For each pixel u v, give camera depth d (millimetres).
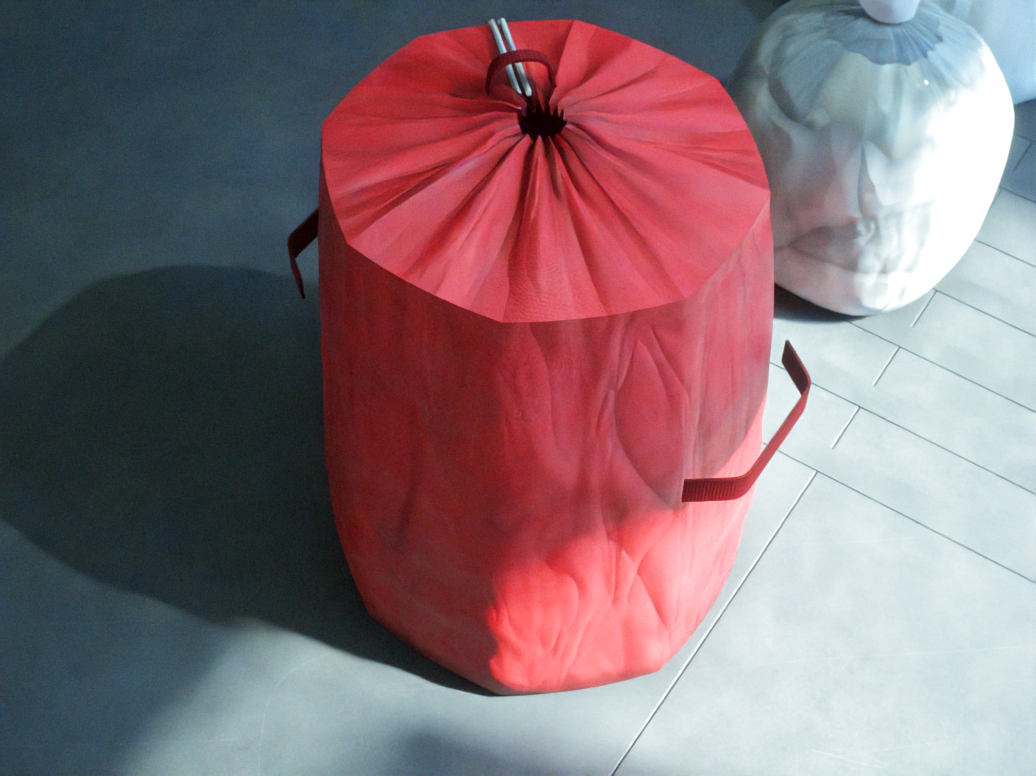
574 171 987
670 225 978
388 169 1004
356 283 997
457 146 1003
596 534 1101
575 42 1085
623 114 1016
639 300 948
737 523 1247
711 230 977
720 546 1228
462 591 1167
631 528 1105
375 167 1005
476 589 1153
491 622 1179
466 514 1093
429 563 1158
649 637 1234
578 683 1270
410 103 1040
